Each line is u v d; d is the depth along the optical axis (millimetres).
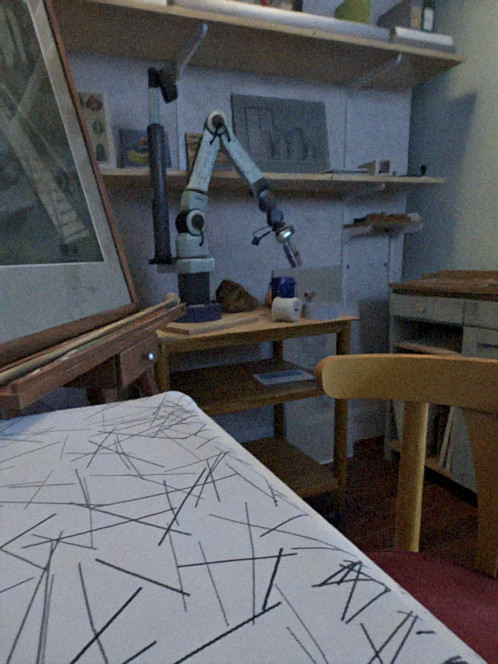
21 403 420
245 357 1833
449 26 1769
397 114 1892
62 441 395
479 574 581
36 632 191
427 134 1921
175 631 188
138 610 200
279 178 1469
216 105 1595
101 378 685
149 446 377
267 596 205
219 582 215
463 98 1748
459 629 487
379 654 172
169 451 365
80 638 187
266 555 233
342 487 1428
